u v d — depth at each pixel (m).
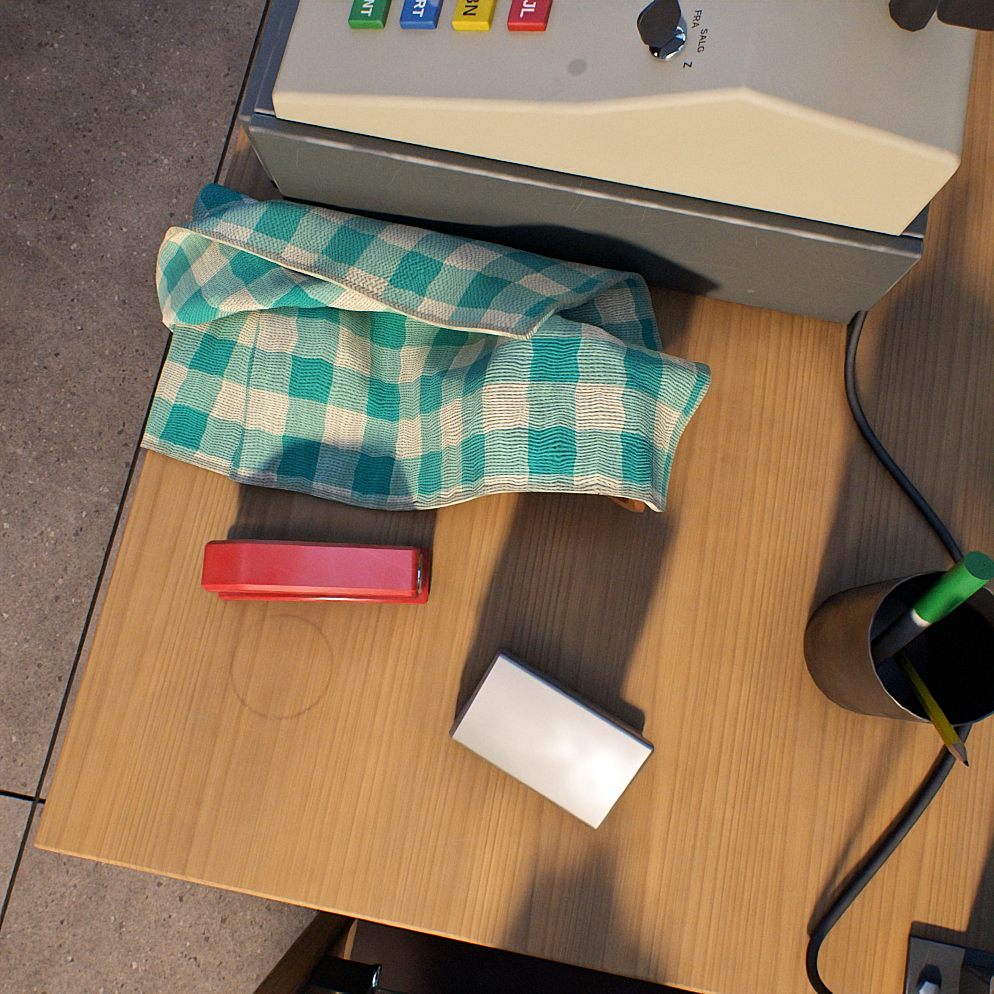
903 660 0.507
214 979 1.363
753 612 0.556
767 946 0.518
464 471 0.508
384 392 0.579
